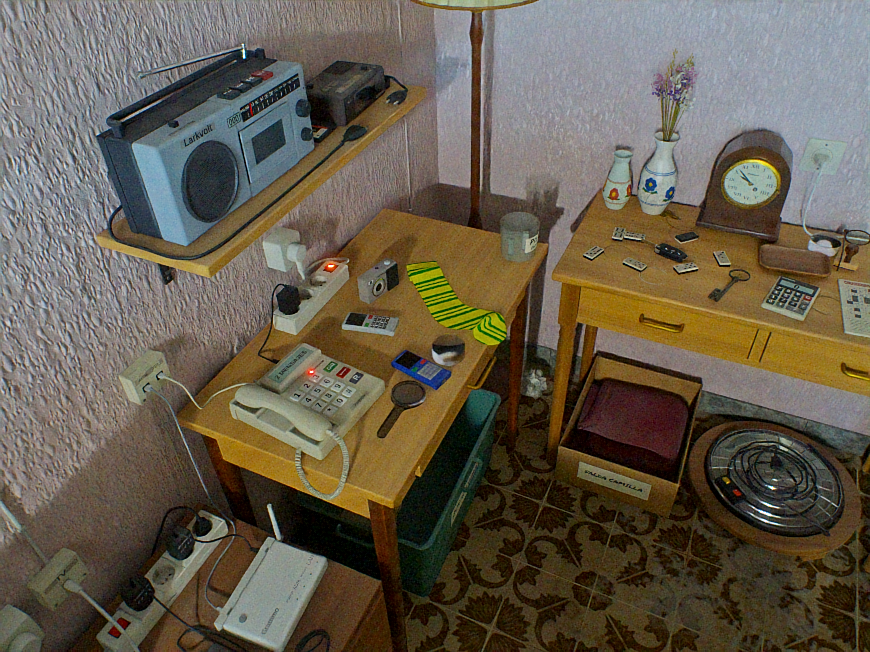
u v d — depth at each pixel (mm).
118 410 1139
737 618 1684
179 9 1042
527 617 1702
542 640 1657
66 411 1042
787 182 1555
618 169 1729
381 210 1822
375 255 1616
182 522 1337
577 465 1938
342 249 1685
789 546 1773
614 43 1658
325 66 1424
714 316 1471
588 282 1562
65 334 1004
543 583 1769
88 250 1003
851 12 1421
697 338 1550
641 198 1748
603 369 2219
